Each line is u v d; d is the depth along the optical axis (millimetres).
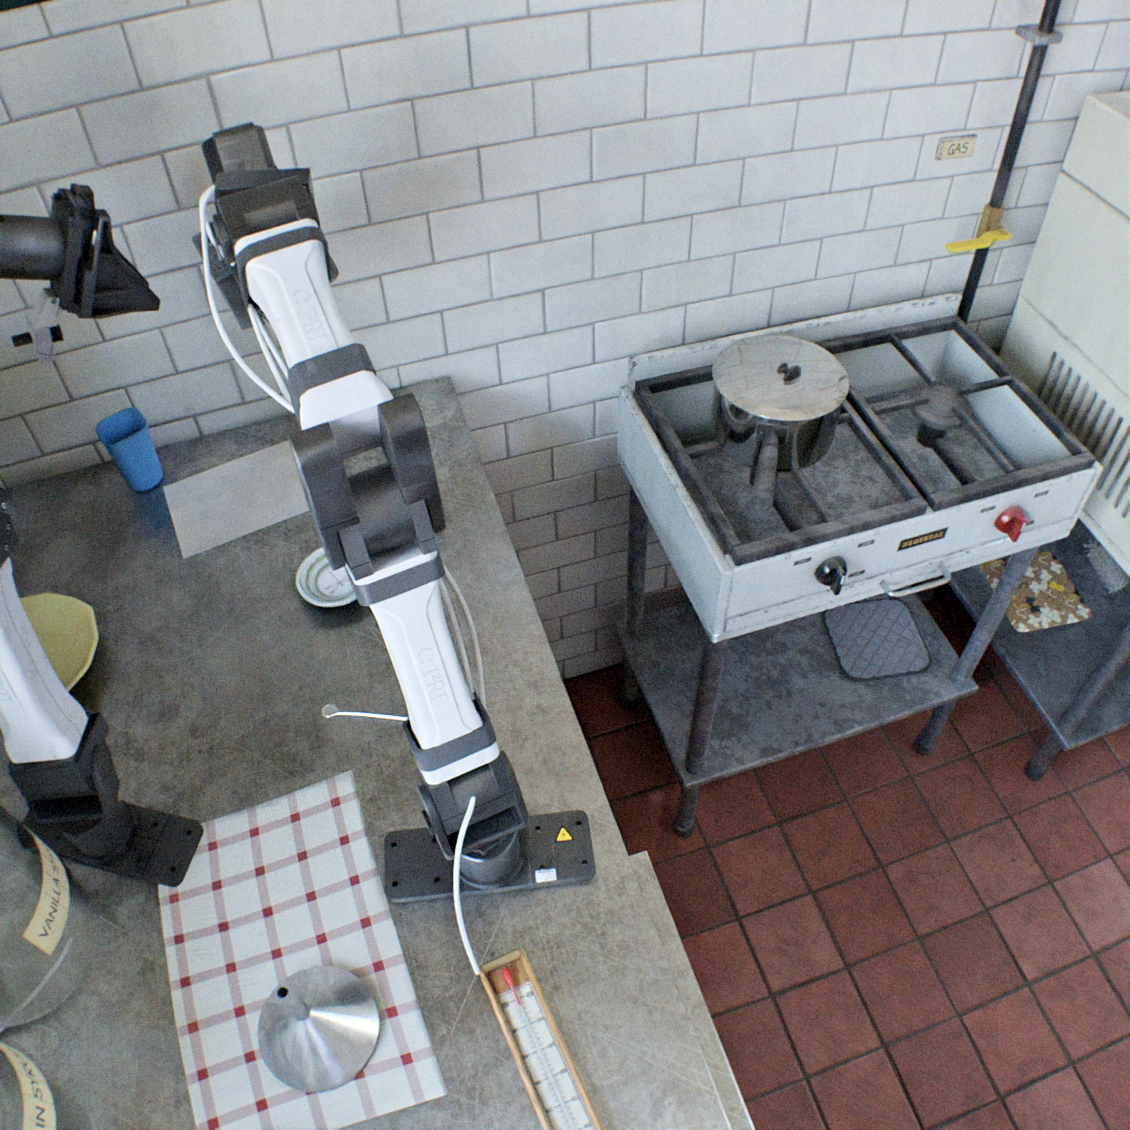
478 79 1059
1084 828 1773
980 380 1460
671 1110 722
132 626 1078
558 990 792
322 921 840
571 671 2059
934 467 1439
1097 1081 1463
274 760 954
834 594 1211
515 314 1331
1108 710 1734
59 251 761
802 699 1711
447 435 1270
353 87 1022
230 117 1003
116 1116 727
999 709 1968
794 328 1396
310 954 819
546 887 855
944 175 1354
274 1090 741
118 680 1027
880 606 1827
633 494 1530
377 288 1232
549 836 876
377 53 1001
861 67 1180
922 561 1282
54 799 842
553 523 1686
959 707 1977
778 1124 1466
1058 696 1762
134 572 1134
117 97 947
